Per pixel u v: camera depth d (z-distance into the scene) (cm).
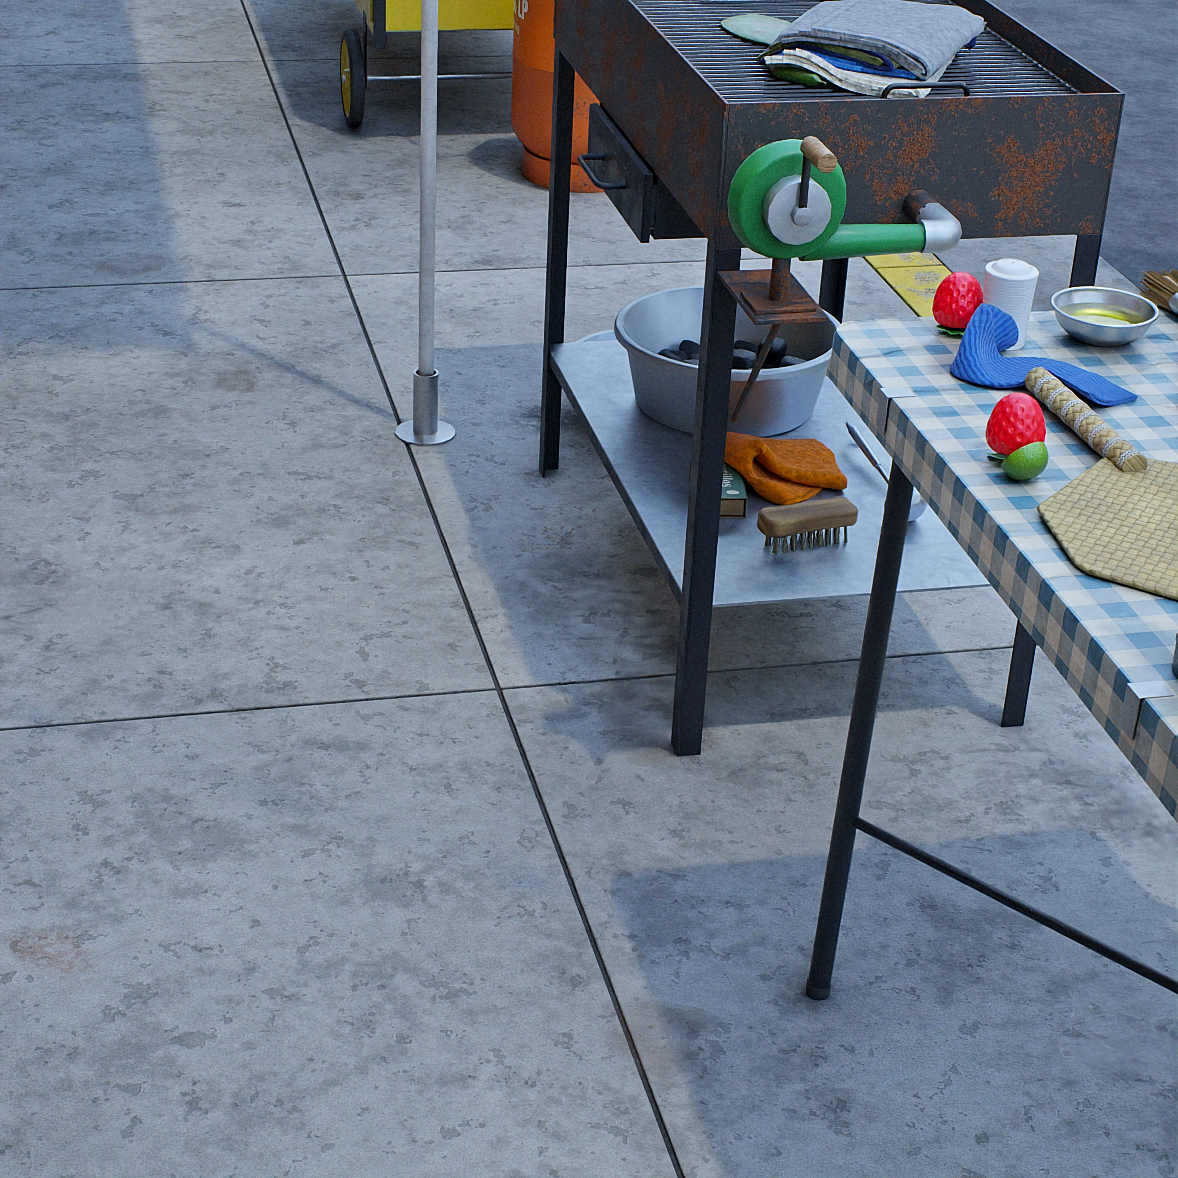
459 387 391.7
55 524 340.5
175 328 409.4
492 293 431.3
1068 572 172.8
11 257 437.0
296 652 310.4
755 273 259.5
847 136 255.1
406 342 408.3
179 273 433.4
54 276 429.2
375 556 335.9
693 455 273.3
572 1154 226.3
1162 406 201.5
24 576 325.9
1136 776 292.0
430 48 342.4
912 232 249.8
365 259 444.3
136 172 484.3
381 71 559.2
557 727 296.4
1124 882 271.3
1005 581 178.5
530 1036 241.9
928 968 255.1
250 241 450.4
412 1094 233.1
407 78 516.4
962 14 276.7
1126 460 186.6
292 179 484.6
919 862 273.1
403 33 590.9
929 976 253.8
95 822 273.0
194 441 368.0
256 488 354.0
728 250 258.6
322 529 342.8
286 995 246.1
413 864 268.3
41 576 326.1
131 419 374.4
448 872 267.2
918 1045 243.3
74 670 303.7
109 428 371.0
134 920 256.5
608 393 337.6
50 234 449.0
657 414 327.8
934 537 300.7
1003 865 273.3
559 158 339.5
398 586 328.1
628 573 334.6
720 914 262.3
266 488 354.2
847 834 237.9
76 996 244.4
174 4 606.5
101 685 300.7
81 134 505.4
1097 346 213.3
